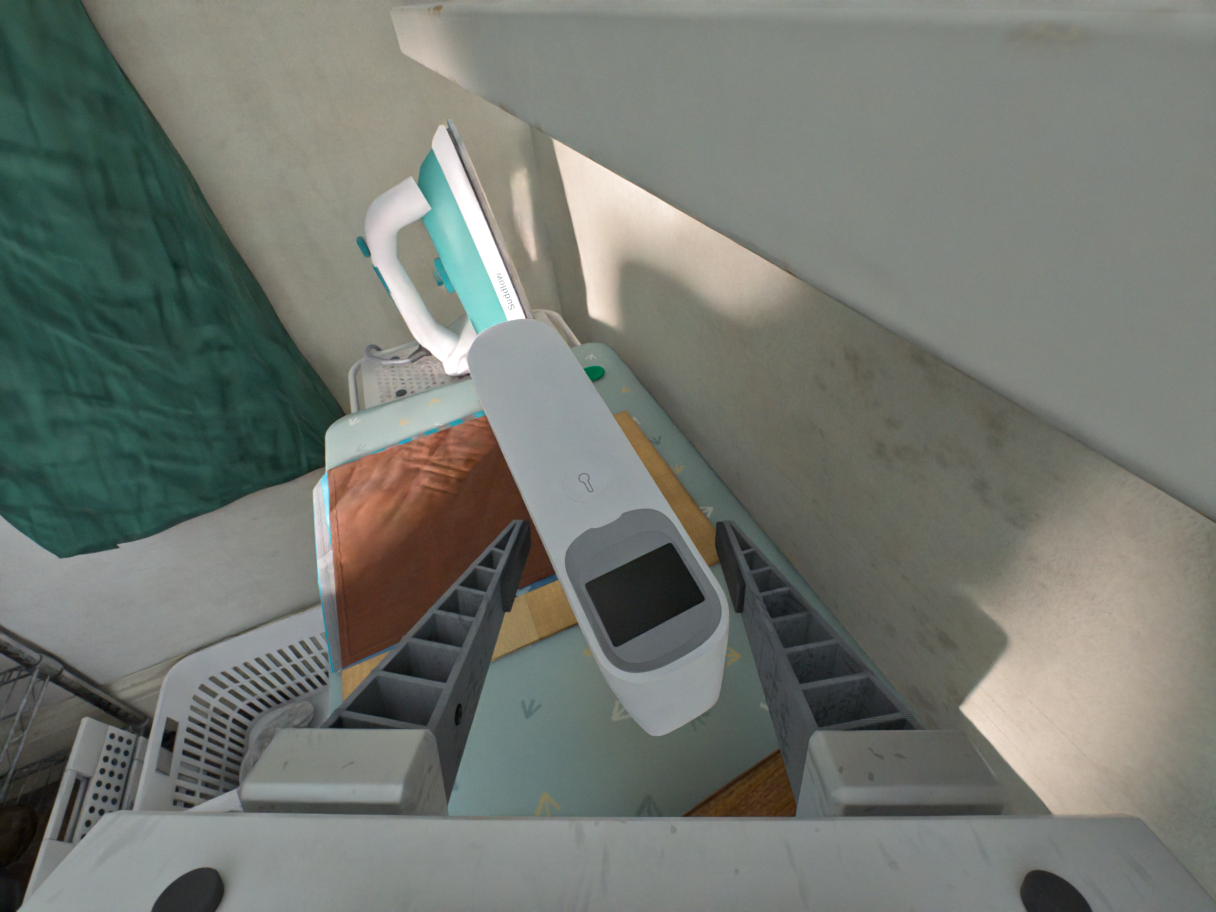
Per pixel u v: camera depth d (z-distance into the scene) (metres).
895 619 0.362
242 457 0.832
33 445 0.684
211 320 0.715
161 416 0.740
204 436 0.777
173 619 1.047
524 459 0.163
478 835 0.061
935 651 0.335
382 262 0.600
